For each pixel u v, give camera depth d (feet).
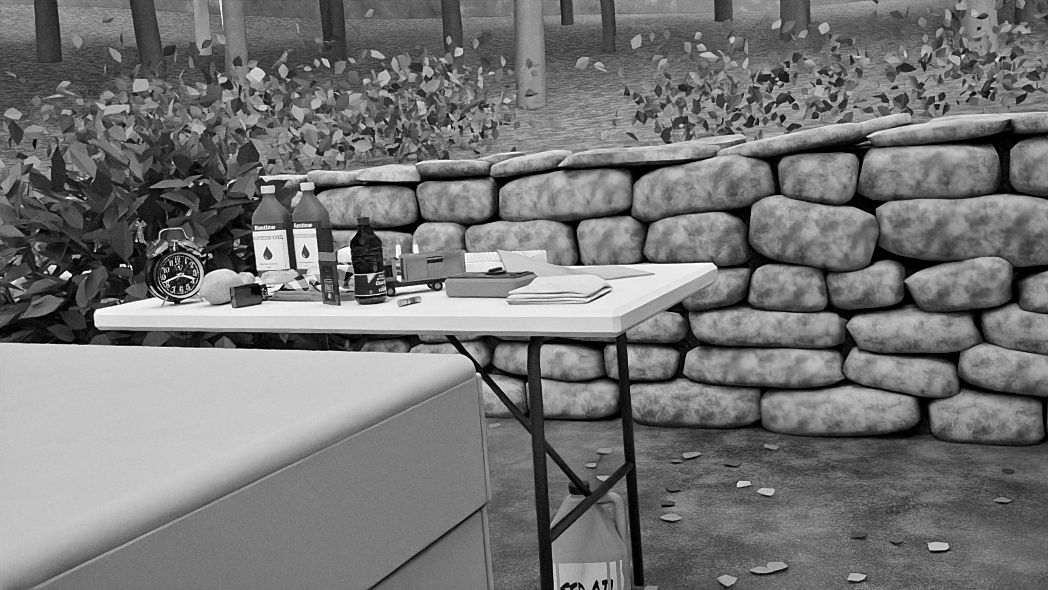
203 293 6.373
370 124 21.920
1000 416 9.619
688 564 7.497
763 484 9.142
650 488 9.275
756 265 10.812
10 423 2.451
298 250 7.856
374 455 2.435
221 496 1.959
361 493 2.384
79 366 3.209
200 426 2.270
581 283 5.556
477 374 2.931
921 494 8.569
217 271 6.454
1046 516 7.867
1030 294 9.333
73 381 2.952
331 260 5.933
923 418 10.264
